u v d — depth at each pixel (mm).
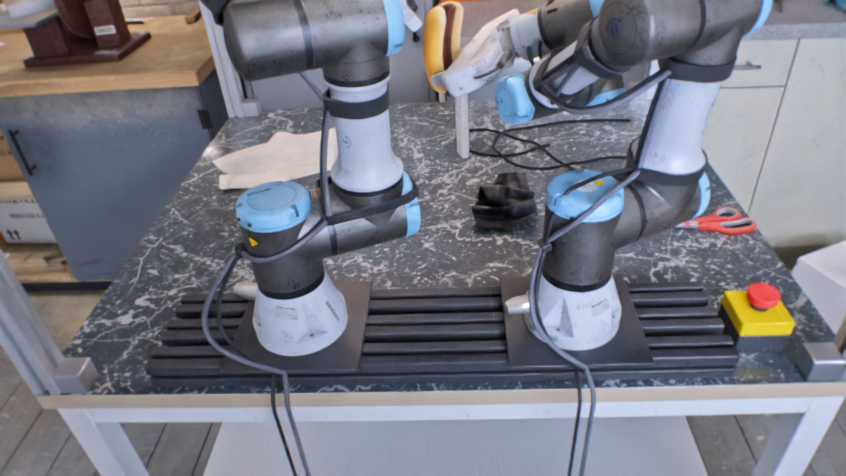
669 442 1324
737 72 1656
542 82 692
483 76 798
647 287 866
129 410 845
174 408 839
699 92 637
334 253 752
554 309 757
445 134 1410
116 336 905
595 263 710
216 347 725
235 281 1000
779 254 2099
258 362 740
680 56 619
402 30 611
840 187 1859
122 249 2049
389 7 598
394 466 1317
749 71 1653
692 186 713
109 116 1755
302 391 798
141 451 1664
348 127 670
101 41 1798
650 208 712
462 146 1290
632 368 775
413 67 1813
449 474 1293
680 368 770
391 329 826
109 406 825
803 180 1849
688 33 559
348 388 797
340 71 621
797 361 780
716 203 1107
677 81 640
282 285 742
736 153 1803
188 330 848
